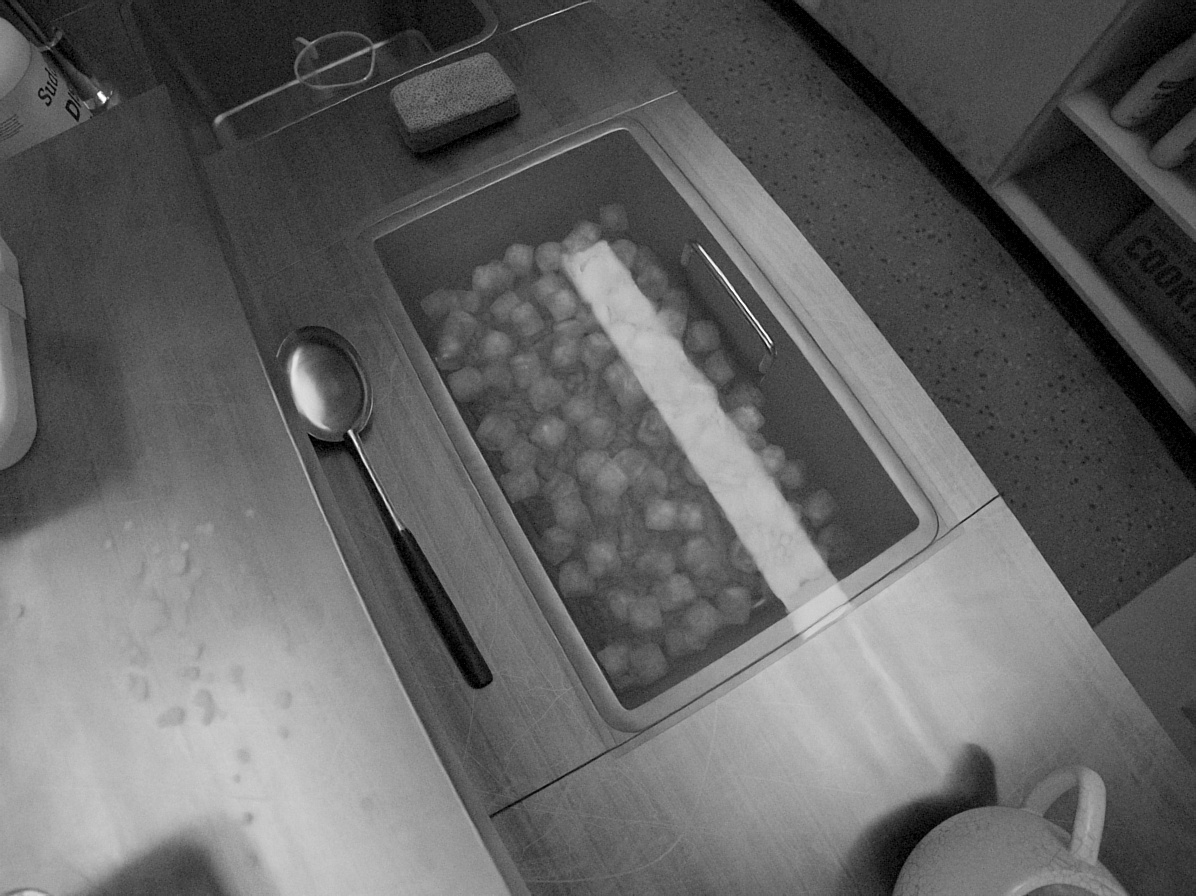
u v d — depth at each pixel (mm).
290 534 280
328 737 251
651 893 358
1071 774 317
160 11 665
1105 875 287
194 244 333
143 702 255
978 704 388
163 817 240
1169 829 358
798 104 1721
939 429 450
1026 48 1205
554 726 392
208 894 230
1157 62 1084
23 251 336
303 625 266
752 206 516
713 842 367
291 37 775
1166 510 1324
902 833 364
